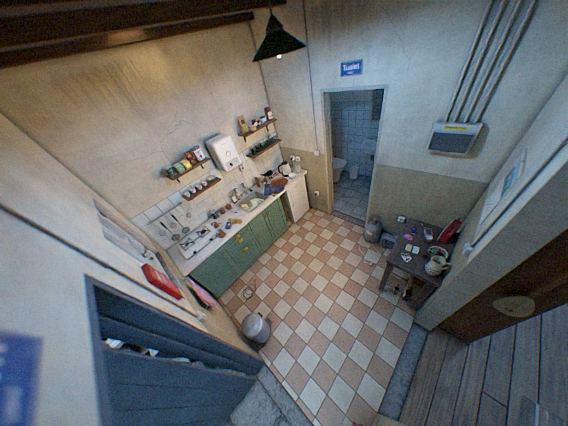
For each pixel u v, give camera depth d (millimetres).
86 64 1403
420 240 1890
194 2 1282
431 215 2137
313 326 2185
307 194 3418
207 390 1314
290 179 2962
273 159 3182
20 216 559
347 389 1747
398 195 2255
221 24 1859
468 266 1159
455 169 1701
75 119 1459
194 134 2128
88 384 356
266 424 1698
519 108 1243
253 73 2380
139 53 1583
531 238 856
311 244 3046
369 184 3825
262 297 2575
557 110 941
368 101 3093
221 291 2608
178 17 1250
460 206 1870
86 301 524
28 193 722
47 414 276
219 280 2505
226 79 2167
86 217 1028
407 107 1646
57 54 1245
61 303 450
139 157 1838
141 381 864
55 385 312
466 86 1337
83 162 1573
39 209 697
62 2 653
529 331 1764
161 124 1871
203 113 2119
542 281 1034
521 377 1575
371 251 2722
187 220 2439
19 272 423
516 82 1186
